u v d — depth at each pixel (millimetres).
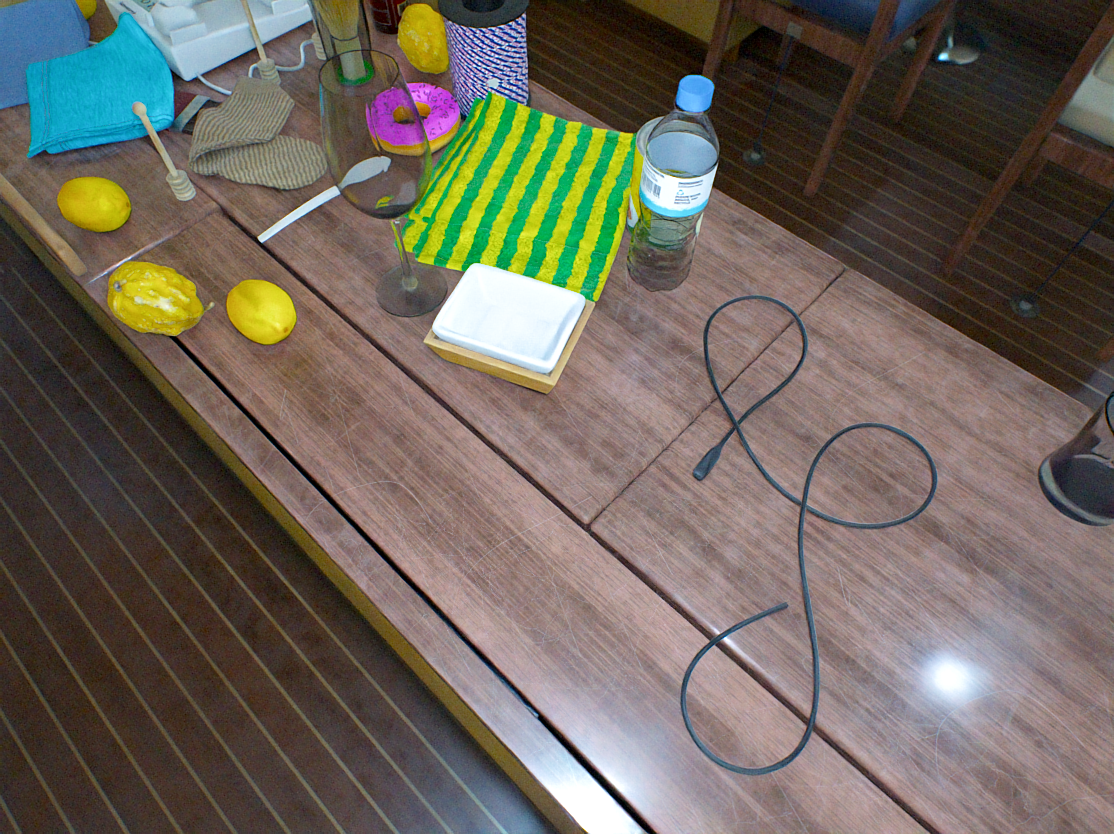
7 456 1589
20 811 1227
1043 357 1721
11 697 1324
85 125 806
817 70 2323
